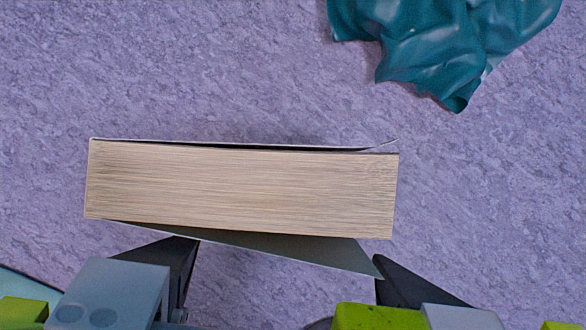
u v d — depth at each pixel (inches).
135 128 13.46
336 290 13.65
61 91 13.39
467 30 11.49
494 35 12.53
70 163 13.43
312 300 13.64
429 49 11.59
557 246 13.79
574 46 13.73
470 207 13.71
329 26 13.55
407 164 13.65
